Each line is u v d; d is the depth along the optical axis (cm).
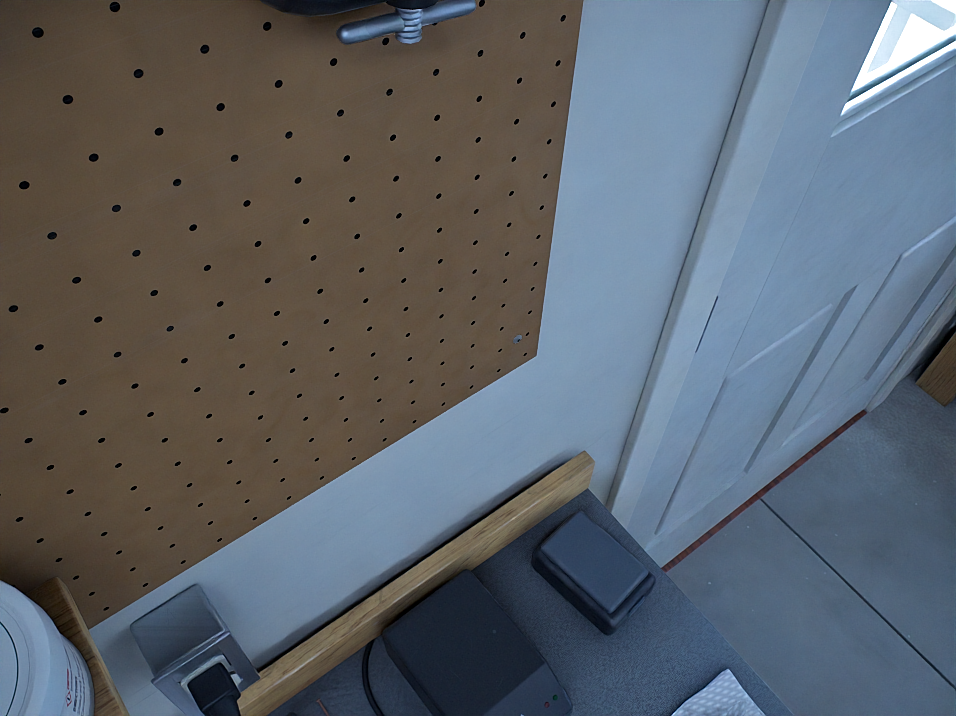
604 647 84.2
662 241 71.2
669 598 87.4
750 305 97.5
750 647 172.5
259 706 76.7
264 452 50.9
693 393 107.3
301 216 39.4
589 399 85.8
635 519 134.7
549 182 50.3
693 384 104.6
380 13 34.4
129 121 30.7
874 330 152.9
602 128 54.3
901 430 204.3
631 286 73.5
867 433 203.5
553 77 43.9
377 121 38.3
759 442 160.1
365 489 68.1
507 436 79.0
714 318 92.8
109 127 30.4
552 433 85.8
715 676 82.8
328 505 66.0
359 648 83.0
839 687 168.3
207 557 59.9
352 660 82.8
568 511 92.8
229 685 58.9
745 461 164.6
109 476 43.5
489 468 81.6
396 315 49.8
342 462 57.7
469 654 77.1
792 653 172.0
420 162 42.0
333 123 36.8
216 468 48.9
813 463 198.3
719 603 177.7
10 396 35.9
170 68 30.3
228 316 40.9
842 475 196.6
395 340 51.5
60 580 45.1
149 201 33.6
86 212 32.1
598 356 79.6
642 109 55.7
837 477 196.2
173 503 48.6
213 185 35.0
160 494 47.2
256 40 31.7
